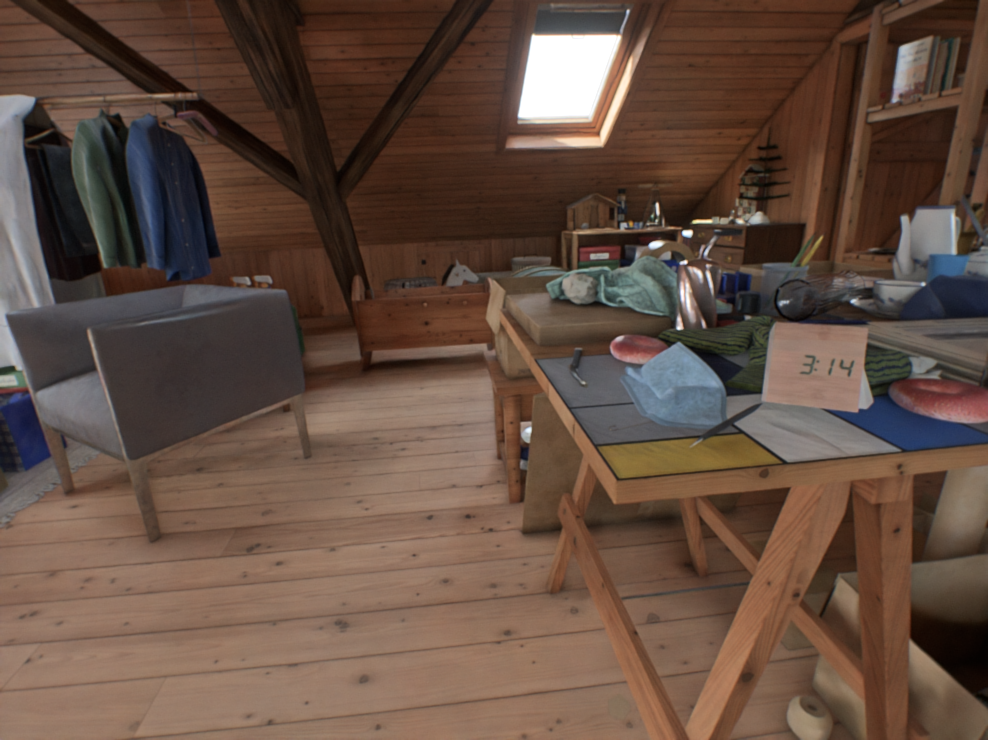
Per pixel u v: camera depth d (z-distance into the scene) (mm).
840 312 1009
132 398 1492
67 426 1685
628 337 775
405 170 3903
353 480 1943
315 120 2796
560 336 851
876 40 1741
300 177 3037
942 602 997
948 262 1029
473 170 3979
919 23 2940
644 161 4054
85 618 1299
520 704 1031
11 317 1711
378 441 2270
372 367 3375
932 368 646
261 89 2380
